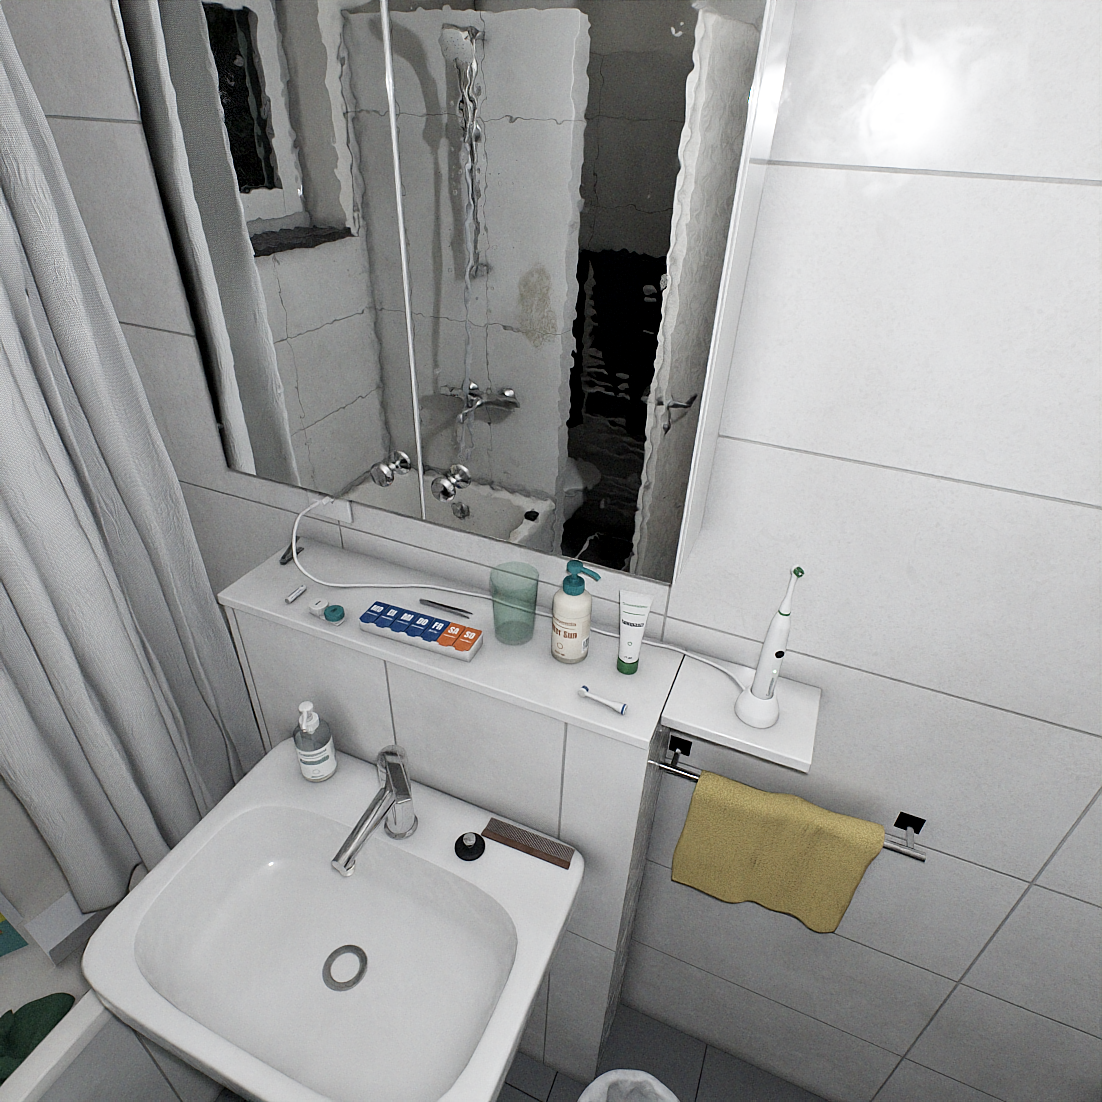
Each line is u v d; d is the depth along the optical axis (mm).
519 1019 880
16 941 1547
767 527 900
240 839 1130
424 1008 1001
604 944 1208
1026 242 649
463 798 1154
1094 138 596
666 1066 1579
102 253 1123
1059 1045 1163
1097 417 696
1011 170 628
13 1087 1031
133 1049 1220
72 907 1587
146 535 1108
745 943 1366
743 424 844
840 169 678
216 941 1063
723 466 882
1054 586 795
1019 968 1111
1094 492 731
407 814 1069
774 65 600
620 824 1021
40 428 939
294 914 1110
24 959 1566
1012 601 822
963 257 674
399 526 1167
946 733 948
